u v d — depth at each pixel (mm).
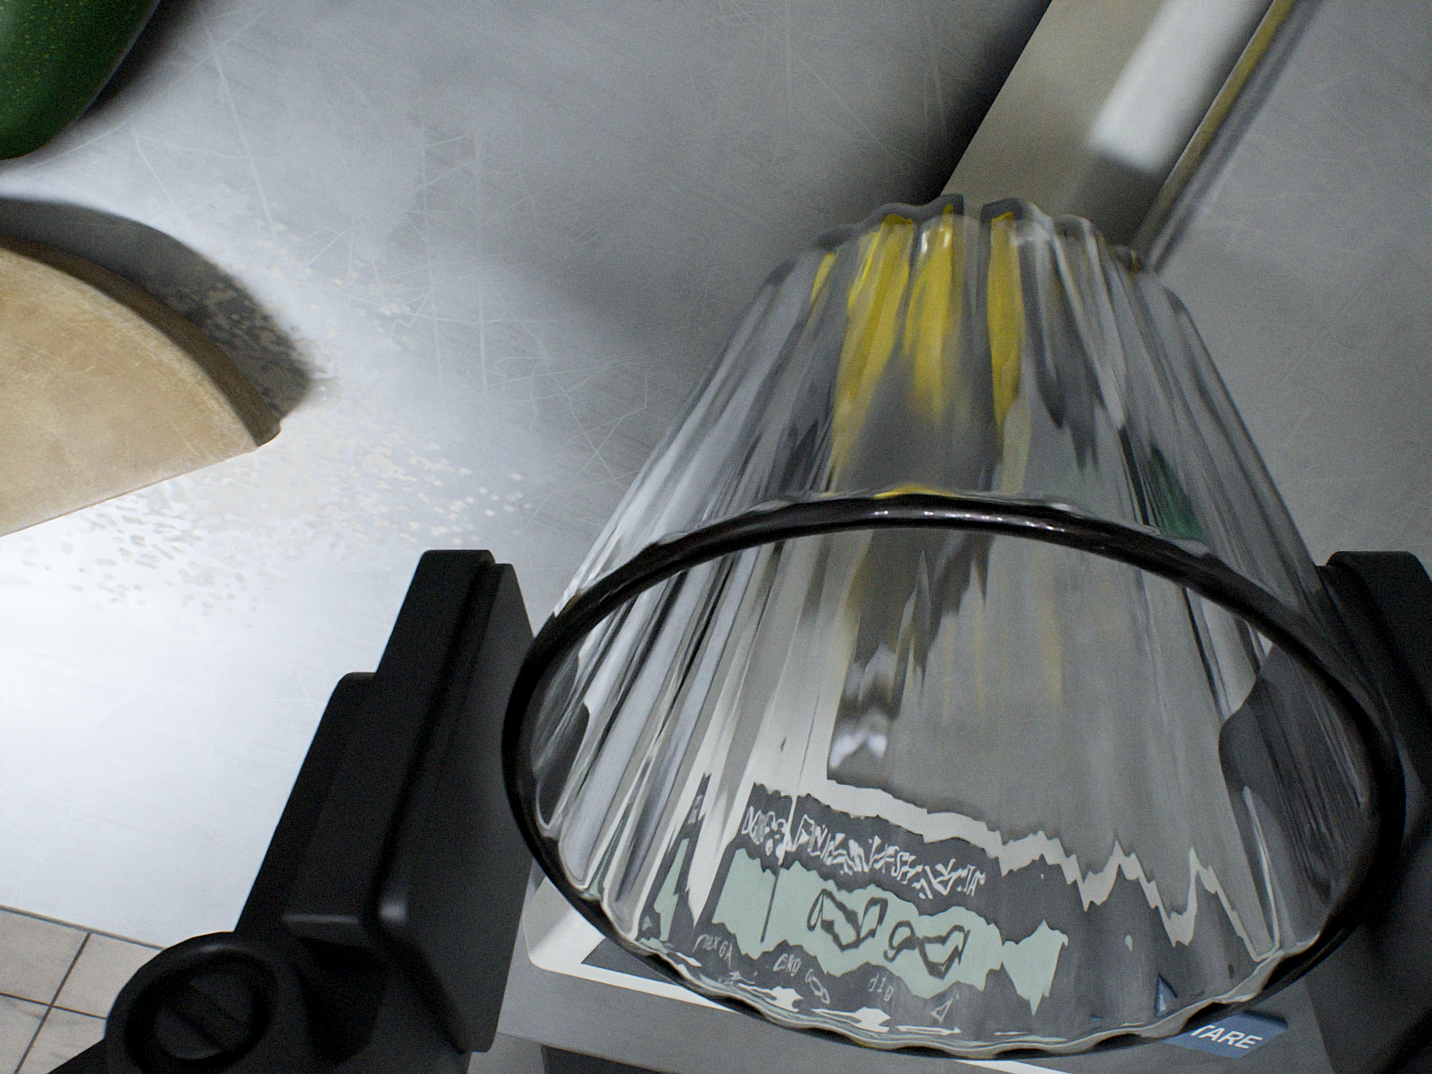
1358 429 201
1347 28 177
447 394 249
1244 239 185
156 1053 71
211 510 245
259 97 223
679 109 241
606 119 238
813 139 249
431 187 235
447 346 246
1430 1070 78
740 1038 324
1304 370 195
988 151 234
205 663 256
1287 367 194
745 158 247
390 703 86
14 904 264
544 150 237
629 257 248
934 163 256
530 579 266
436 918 81
